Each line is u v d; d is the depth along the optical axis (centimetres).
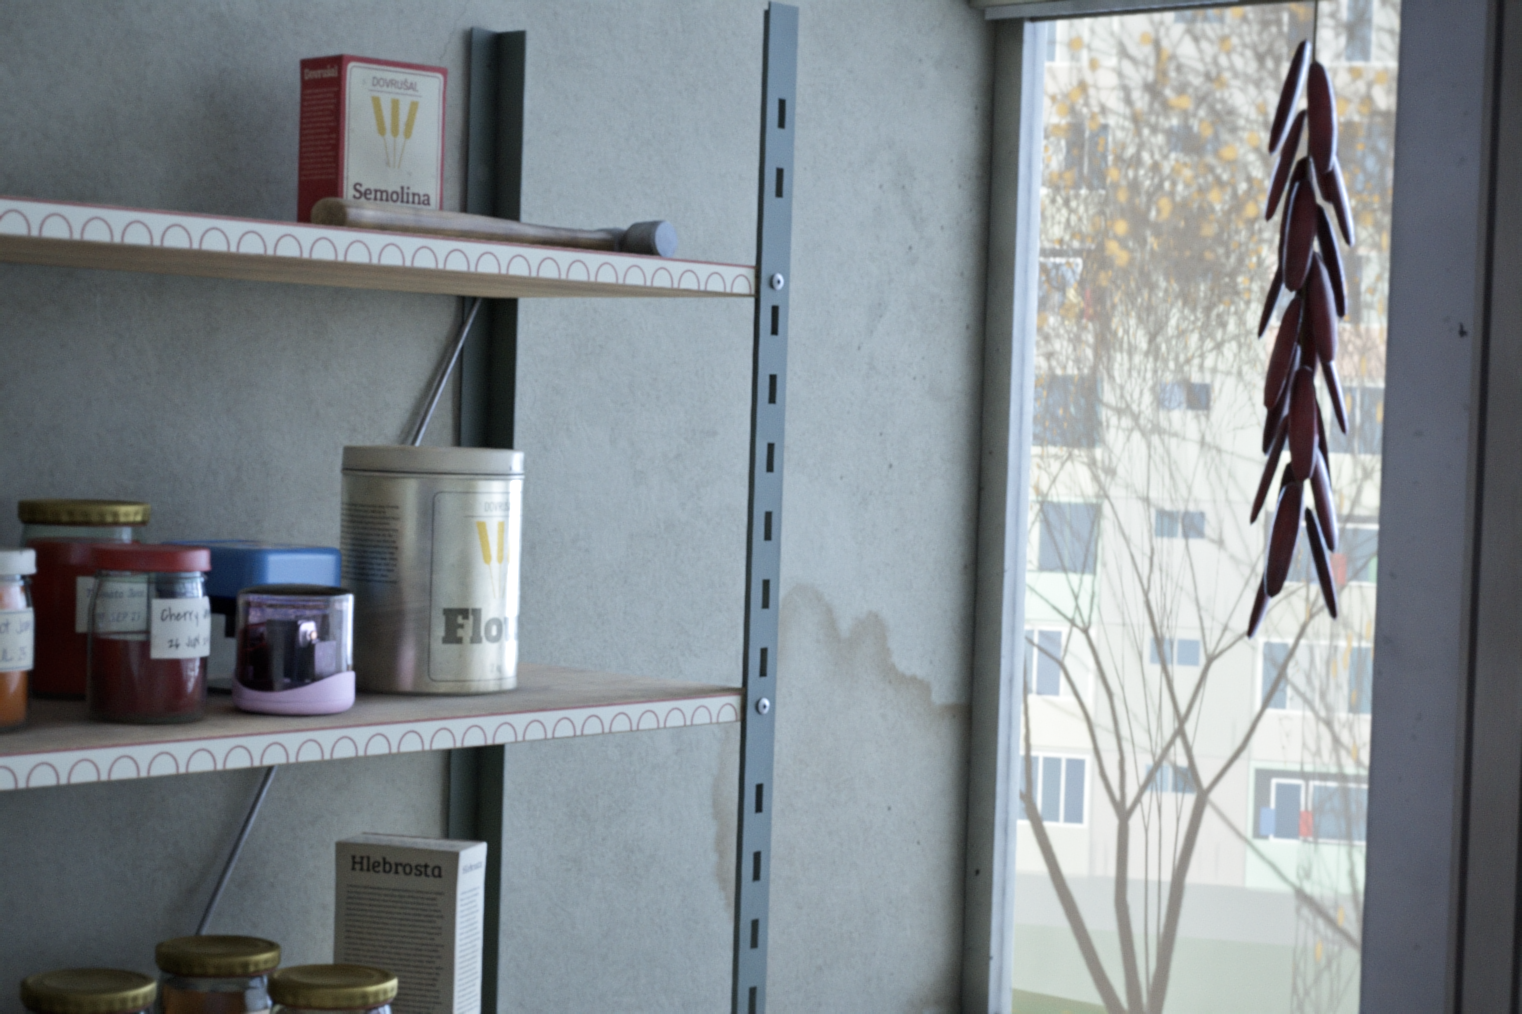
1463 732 60.7
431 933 208.6
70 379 200.2
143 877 207.2
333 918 221.3
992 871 282.3
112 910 205.2
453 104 226.7
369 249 179.6
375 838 212.5
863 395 268.4
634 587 245.6
